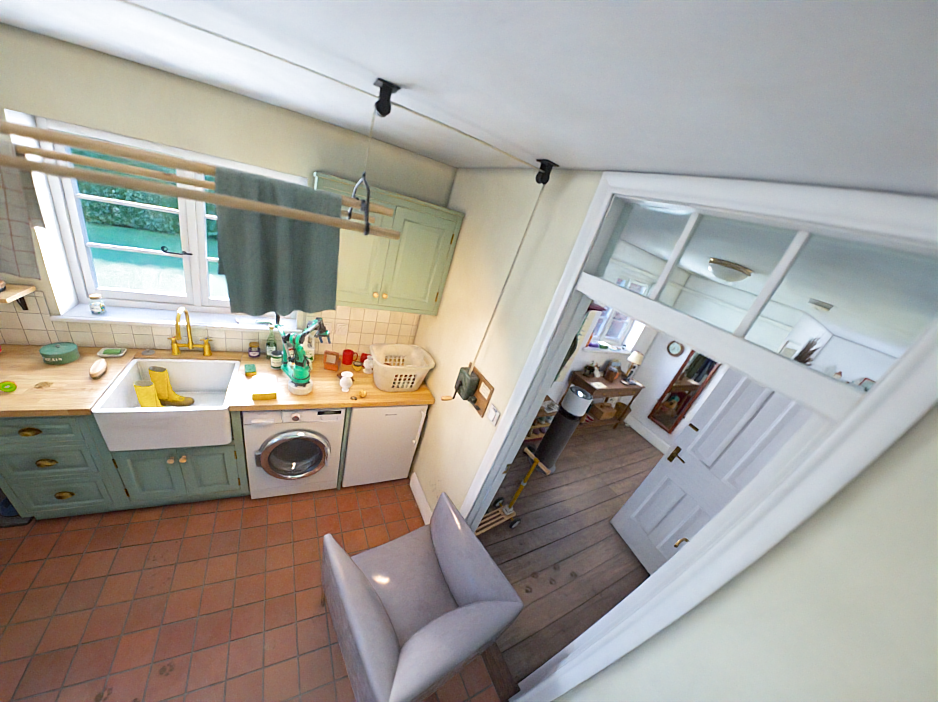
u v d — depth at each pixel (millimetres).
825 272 1136
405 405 2104
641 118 568
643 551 2370
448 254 1971
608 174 973
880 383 473
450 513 1573
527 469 3092
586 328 3468
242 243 804
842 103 326
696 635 709
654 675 789
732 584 655
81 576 1322
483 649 1154
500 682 1469
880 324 1762
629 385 3881
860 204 484
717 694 652
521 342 1390
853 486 496
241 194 743
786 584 569
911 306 1063
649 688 796
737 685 620
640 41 366
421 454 2363
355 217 1125
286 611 1500
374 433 2107
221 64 944
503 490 2749
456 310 1933
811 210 549
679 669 734
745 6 263
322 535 1931
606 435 4139
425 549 1584
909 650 414
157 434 1427
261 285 863
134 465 1501
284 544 1806
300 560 1751
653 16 319
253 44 724
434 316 2217
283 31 619
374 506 2245
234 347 1957
